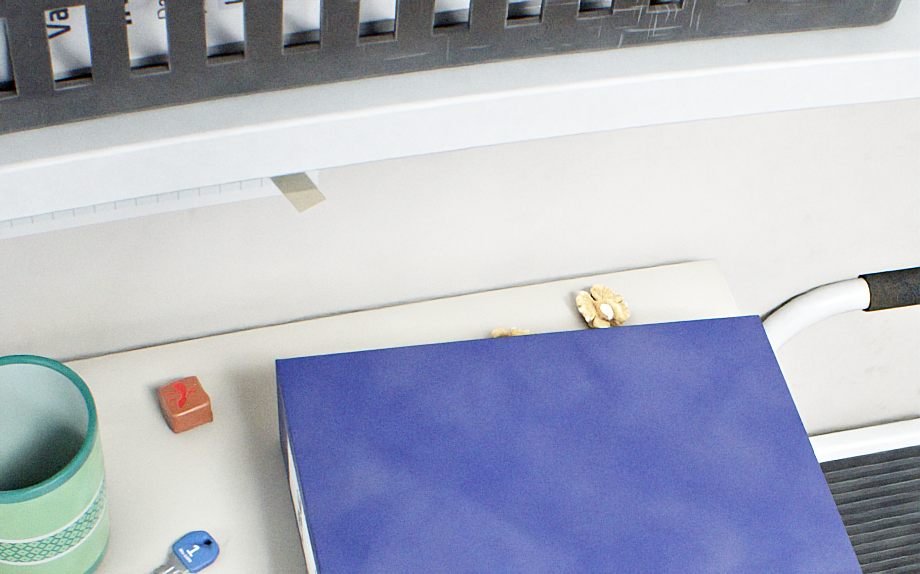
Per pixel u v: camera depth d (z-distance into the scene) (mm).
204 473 980
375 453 919
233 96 536
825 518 965
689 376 997
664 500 946
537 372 973
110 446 979
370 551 885
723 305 1106
